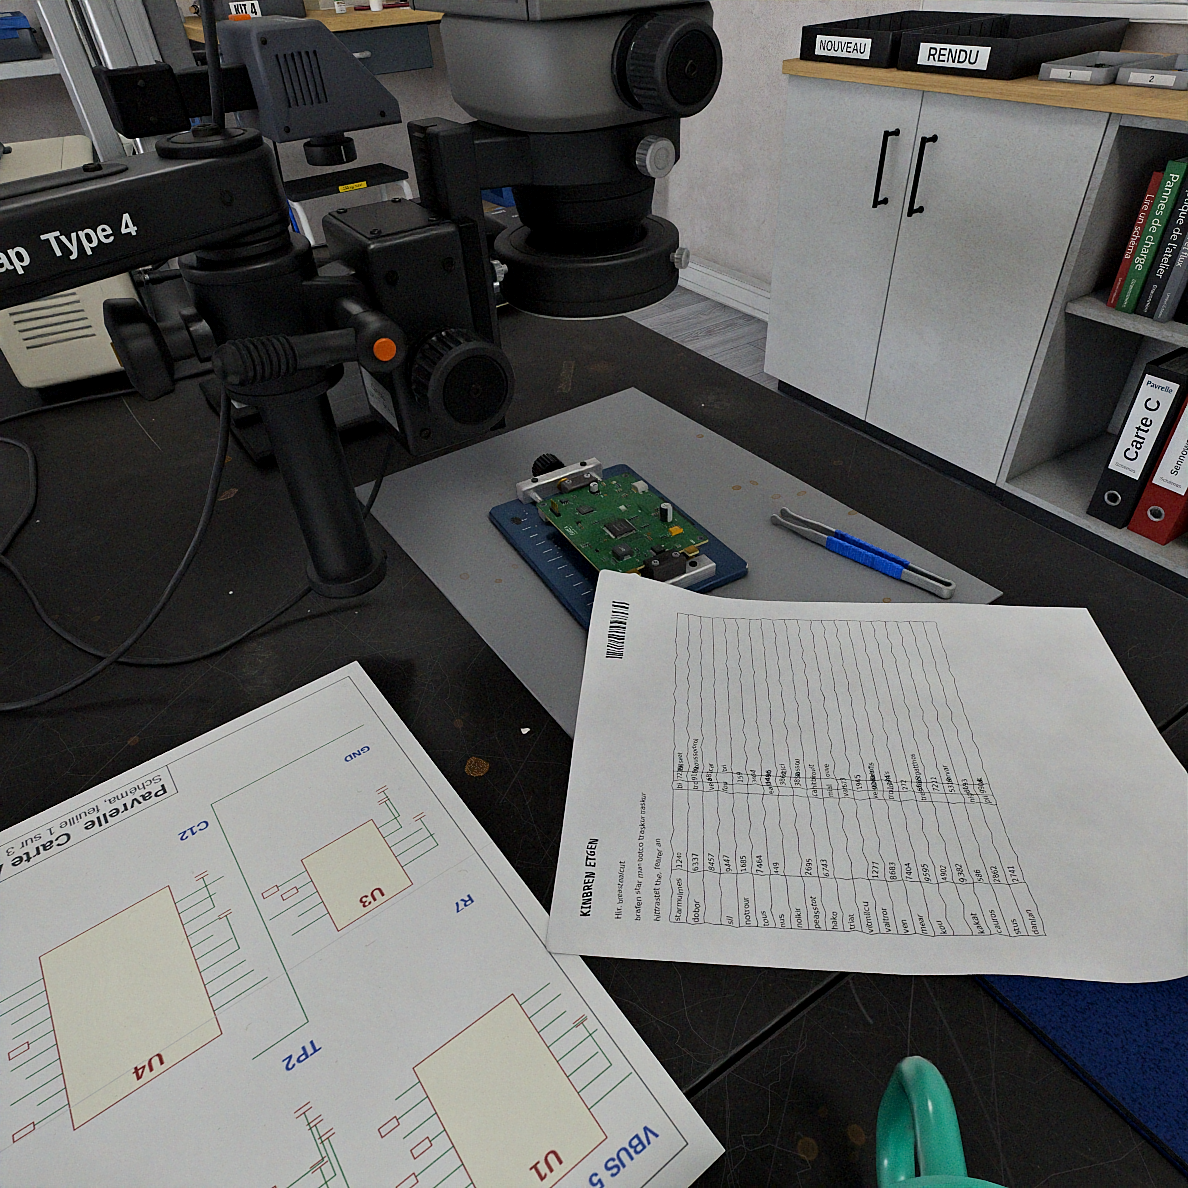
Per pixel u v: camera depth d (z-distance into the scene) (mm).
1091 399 1753
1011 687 413
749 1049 294
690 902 331
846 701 409
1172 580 1555
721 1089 279
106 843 368
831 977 306
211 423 693
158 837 369
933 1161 193
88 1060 296
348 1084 285
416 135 344
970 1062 281
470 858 352
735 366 2460
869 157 1714
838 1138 266
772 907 328
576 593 474
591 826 361
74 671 460
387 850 357
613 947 318
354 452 641
